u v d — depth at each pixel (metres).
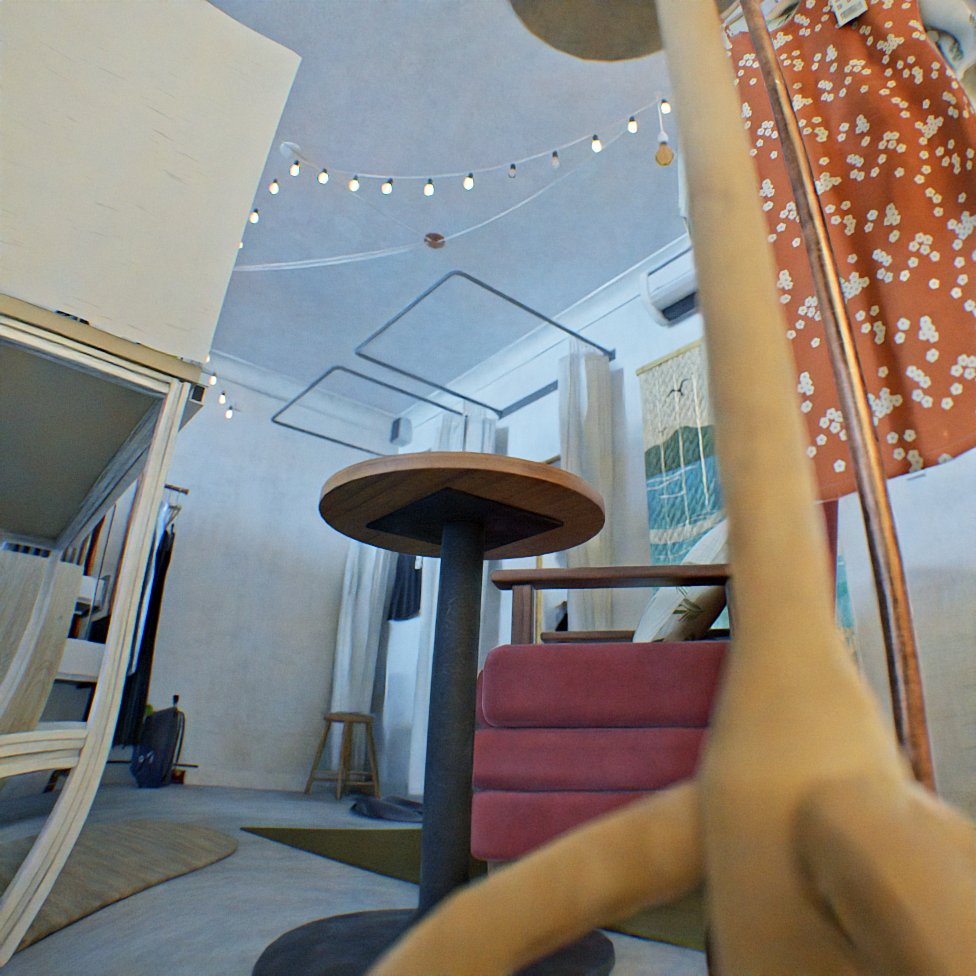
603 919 0.212
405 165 3.048
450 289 3.842
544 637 1.908
